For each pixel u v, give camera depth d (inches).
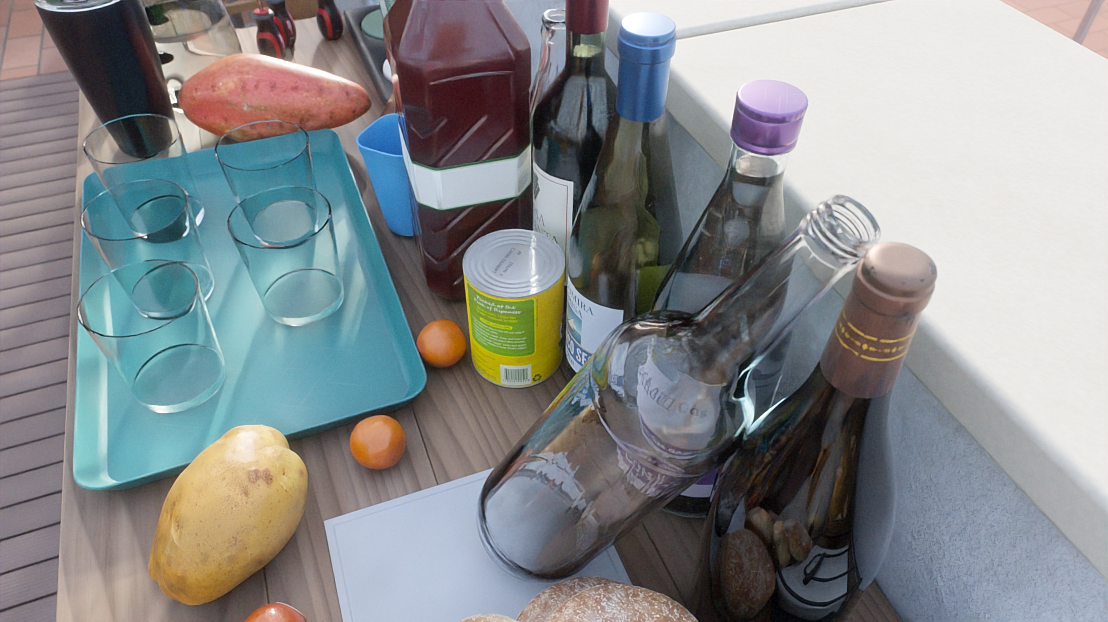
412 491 22.08
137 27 29.90
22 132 96.23
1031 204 17.60
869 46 22.80
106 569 20.34
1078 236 16.83
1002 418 13.79
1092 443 13.04
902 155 18.90
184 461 22.53
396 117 28.72
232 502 18.67
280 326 26.31
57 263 79.77
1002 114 20.27
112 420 23.50
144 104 31.56
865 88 21.11
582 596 17.19
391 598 19.84
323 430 23.18
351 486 22.16
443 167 23.17
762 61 22.08
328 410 23.88
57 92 102.93
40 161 92.06
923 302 11.12
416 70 20.99
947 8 24.64
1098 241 16.72
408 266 28.68
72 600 19.76
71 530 21.10
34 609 54.84
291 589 20.03
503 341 23.26
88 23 28.57
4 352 71.32
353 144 34.17
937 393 15.14
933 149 19.09
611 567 20.52
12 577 56.44
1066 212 17.41
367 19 40.55
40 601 55.24
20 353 71.27
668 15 23.98
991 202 17.63
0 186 88.57
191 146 33.86
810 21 23.88
